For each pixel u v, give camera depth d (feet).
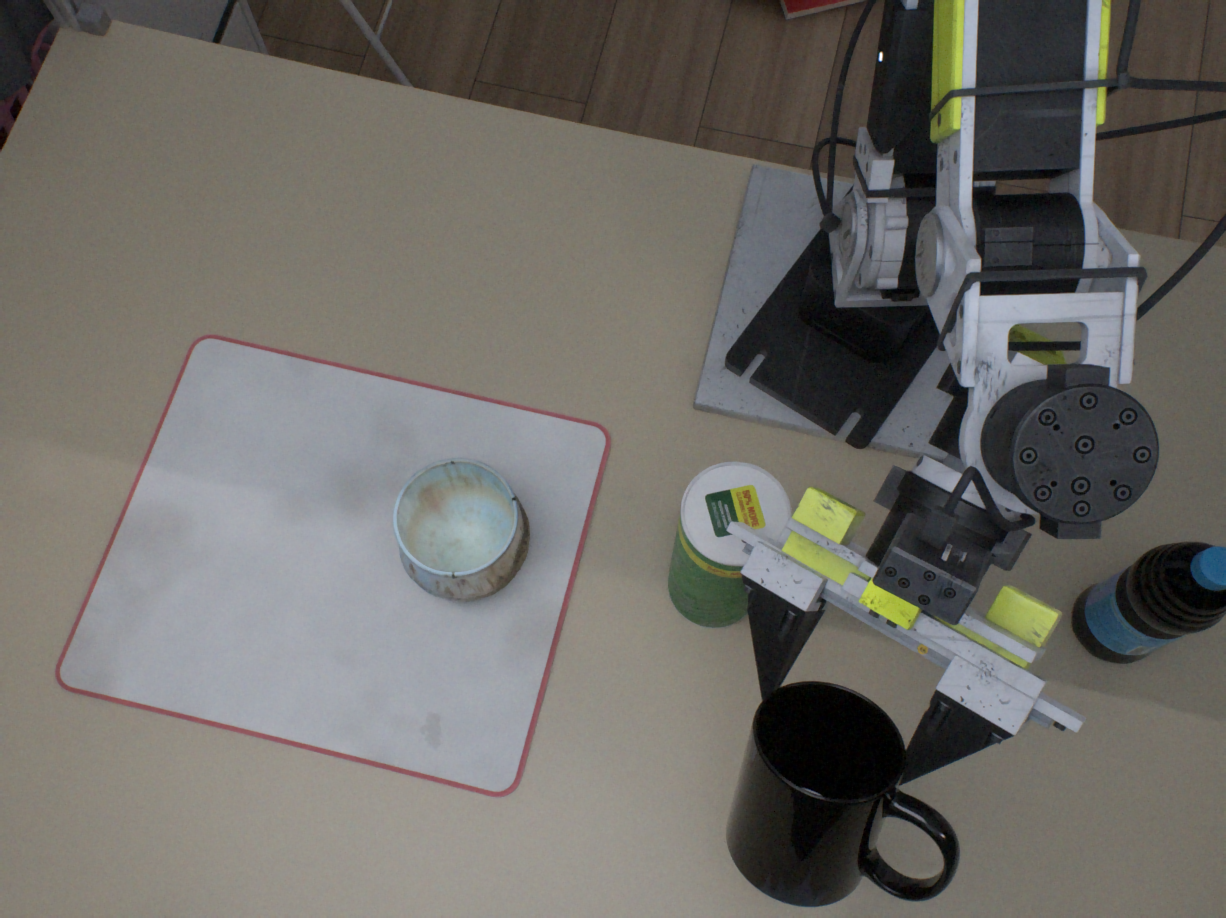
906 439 2.988
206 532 2.955
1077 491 1.717
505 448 3.022
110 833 2.730
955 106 1.926
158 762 2.781
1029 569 2.911
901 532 1.842
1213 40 6.605
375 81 3.417
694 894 2.668
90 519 2.983
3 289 3.203
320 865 2.699
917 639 2.050
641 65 6.618
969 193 1.937
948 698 1.994
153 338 3.151
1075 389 1.695
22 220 3.273
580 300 3.176
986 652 1.964
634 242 3.234
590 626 2.875
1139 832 2.705
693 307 3.165
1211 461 2.999
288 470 3.008
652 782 2.750
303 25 6.728
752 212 3.215
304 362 3.110
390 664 2.838
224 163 3.330
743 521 2.356
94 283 3.207
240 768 2.774
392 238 3.246
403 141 3.350
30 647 2.877
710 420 3.054
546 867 2.690
